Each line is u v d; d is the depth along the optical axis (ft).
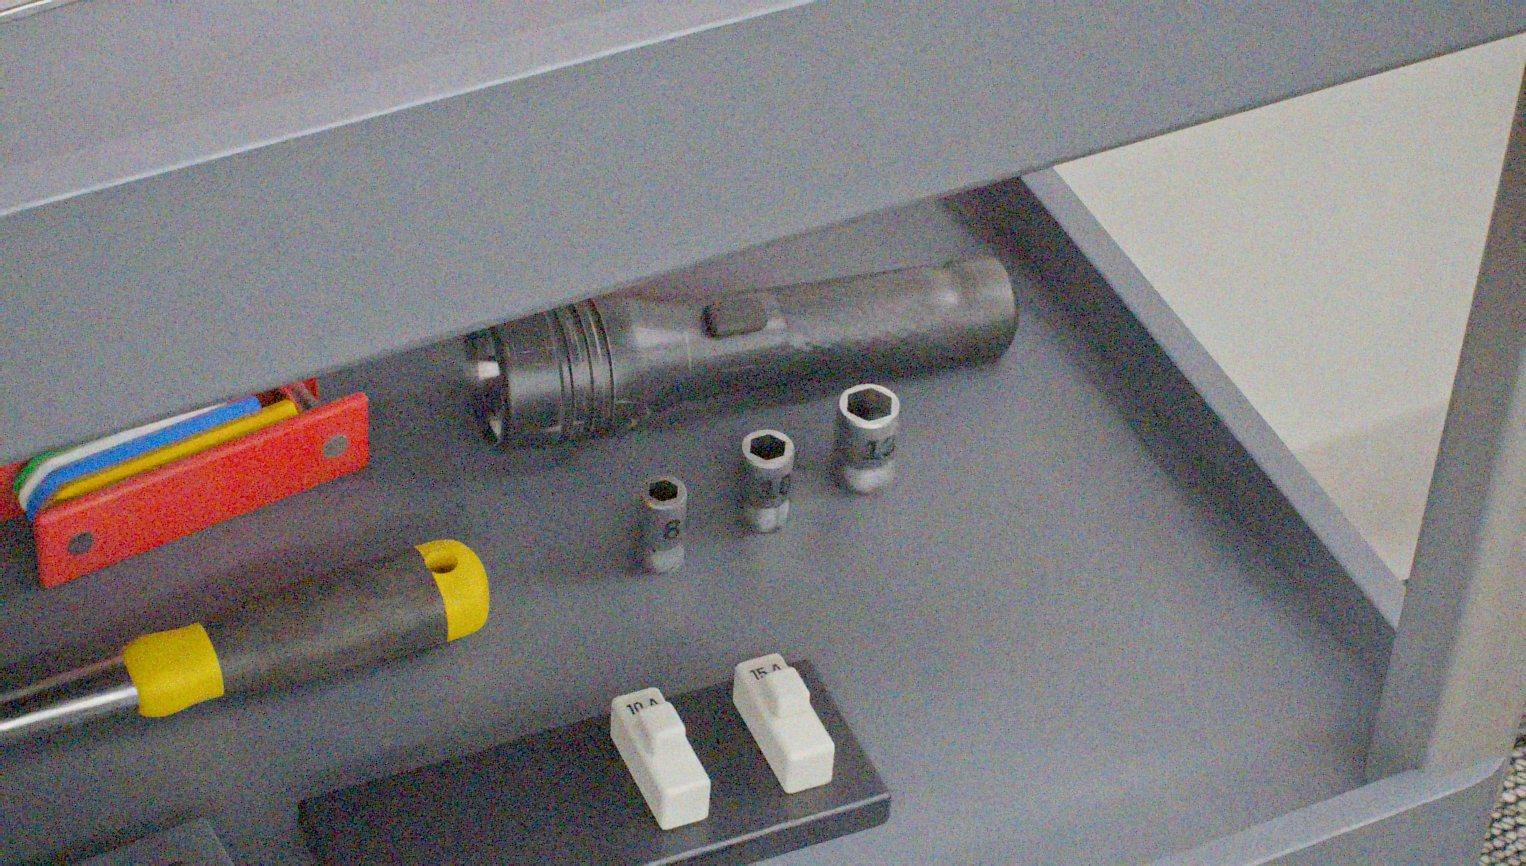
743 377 3.974
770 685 3.603
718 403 4.037
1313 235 5.742
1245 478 3.905
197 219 2.480
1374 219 5.782
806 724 3.605
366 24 2.713
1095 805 3.677
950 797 3.675
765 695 3.614
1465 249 5.925
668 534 3.823
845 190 2.727
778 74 2.628
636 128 2.601
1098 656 3.813
